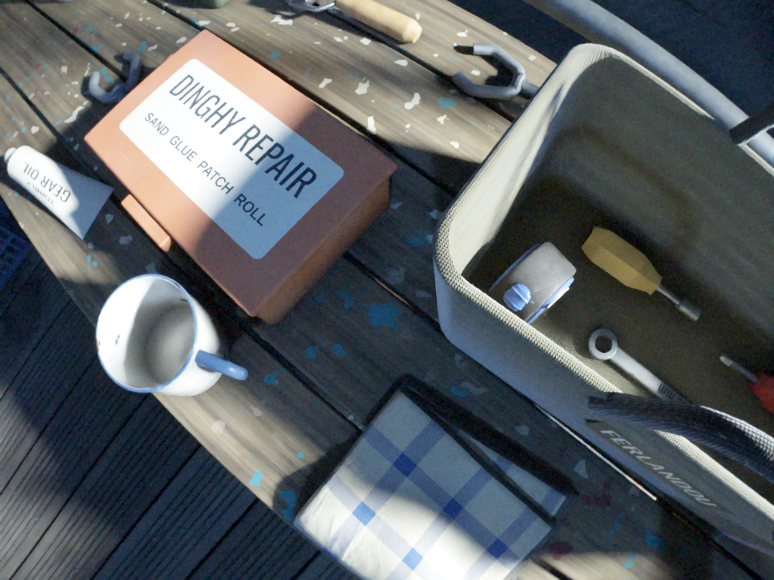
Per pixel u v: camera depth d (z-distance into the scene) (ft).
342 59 1.567
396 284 1.350
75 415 2.892
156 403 2.922
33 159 1.385
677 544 1.129
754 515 0.692
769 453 0.425
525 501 1.150
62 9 1.737
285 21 1.627
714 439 0.477
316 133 1.227
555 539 1.154
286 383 1.278
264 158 1.209
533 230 1.355
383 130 1.484
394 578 1.048
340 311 1.330
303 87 1.539
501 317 0.753
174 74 1.299
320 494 1.135
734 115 1.335
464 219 0.850
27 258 3.213
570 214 1.368
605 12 1.442
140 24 1.662
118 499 2.740
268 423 1.249
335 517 1.111
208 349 1.132
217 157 1.213
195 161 1.211
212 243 1.147
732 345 1.254
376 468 1.184
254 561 2.655
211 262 1.134
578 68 0.948
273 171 1.198
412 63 1.559
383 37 1.596
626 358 1.230
